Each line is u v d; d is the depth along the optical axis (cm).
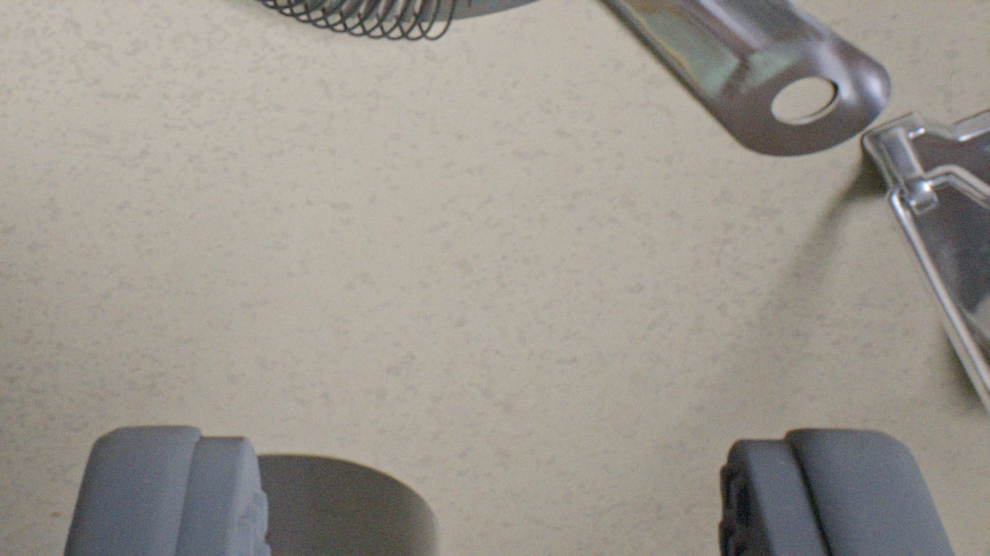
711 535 45.0
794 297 39.3
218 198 36.0
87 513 11.7
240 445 12.3
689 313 39.4
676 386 41.0
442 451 42.0
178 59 33.6
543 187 36.5
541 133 35.5
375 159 35.7
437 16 32.4
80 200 35.8
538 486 43.2
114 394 39.8
